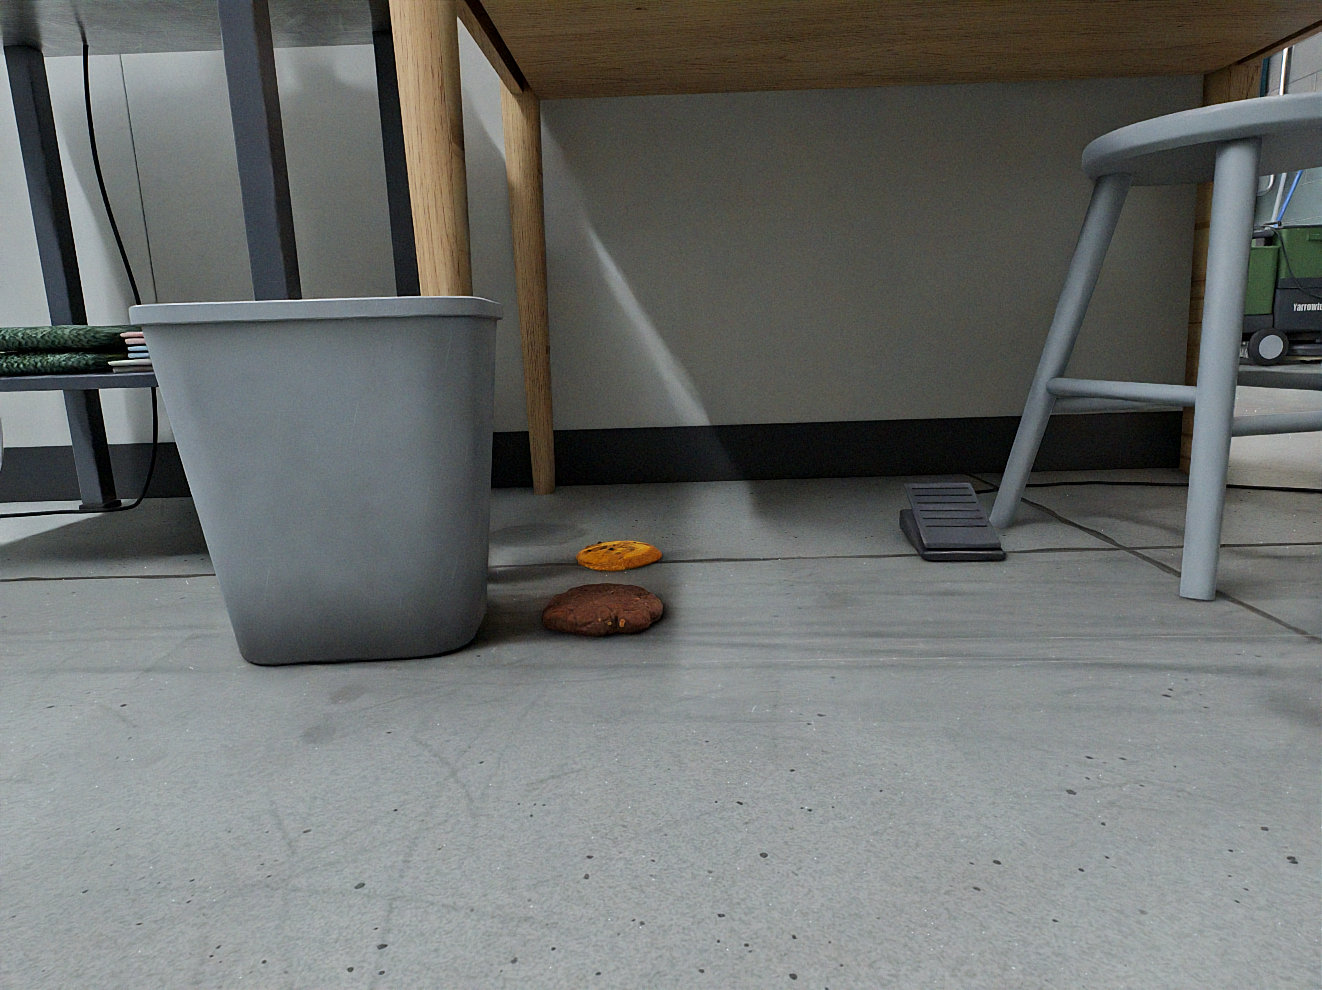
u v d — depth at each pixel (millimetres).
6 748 533
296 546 625
